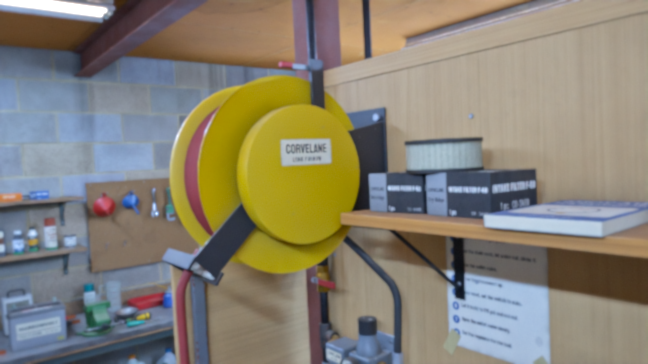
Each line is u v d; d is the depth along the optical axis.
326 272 1.221
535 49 0.788
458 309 0.940
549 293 0.797
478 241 0.895
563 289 0.778
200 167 0.826
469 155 0.762
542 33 0.776
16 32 2.755
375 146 1.044
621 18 0.689
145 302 3.473
